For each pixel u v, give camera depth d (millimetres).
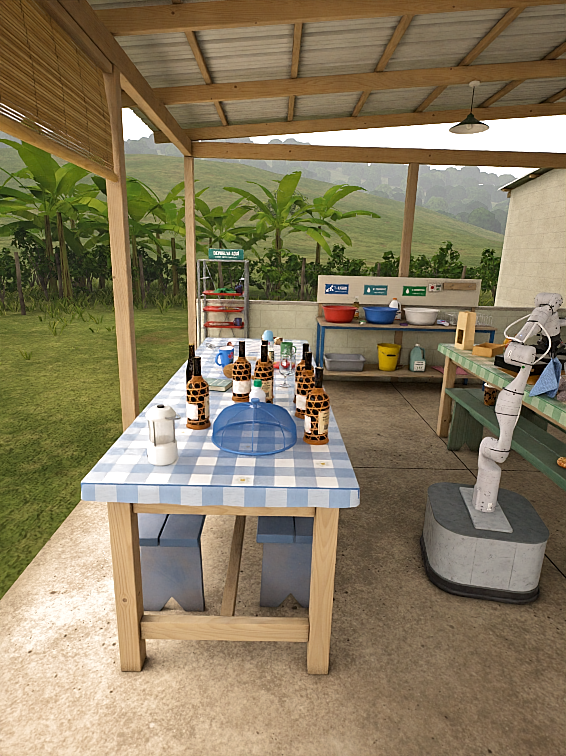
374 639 1713
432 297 5052
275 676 1551
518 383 1886
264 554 1793
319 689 1508
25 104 1652
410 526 2447
